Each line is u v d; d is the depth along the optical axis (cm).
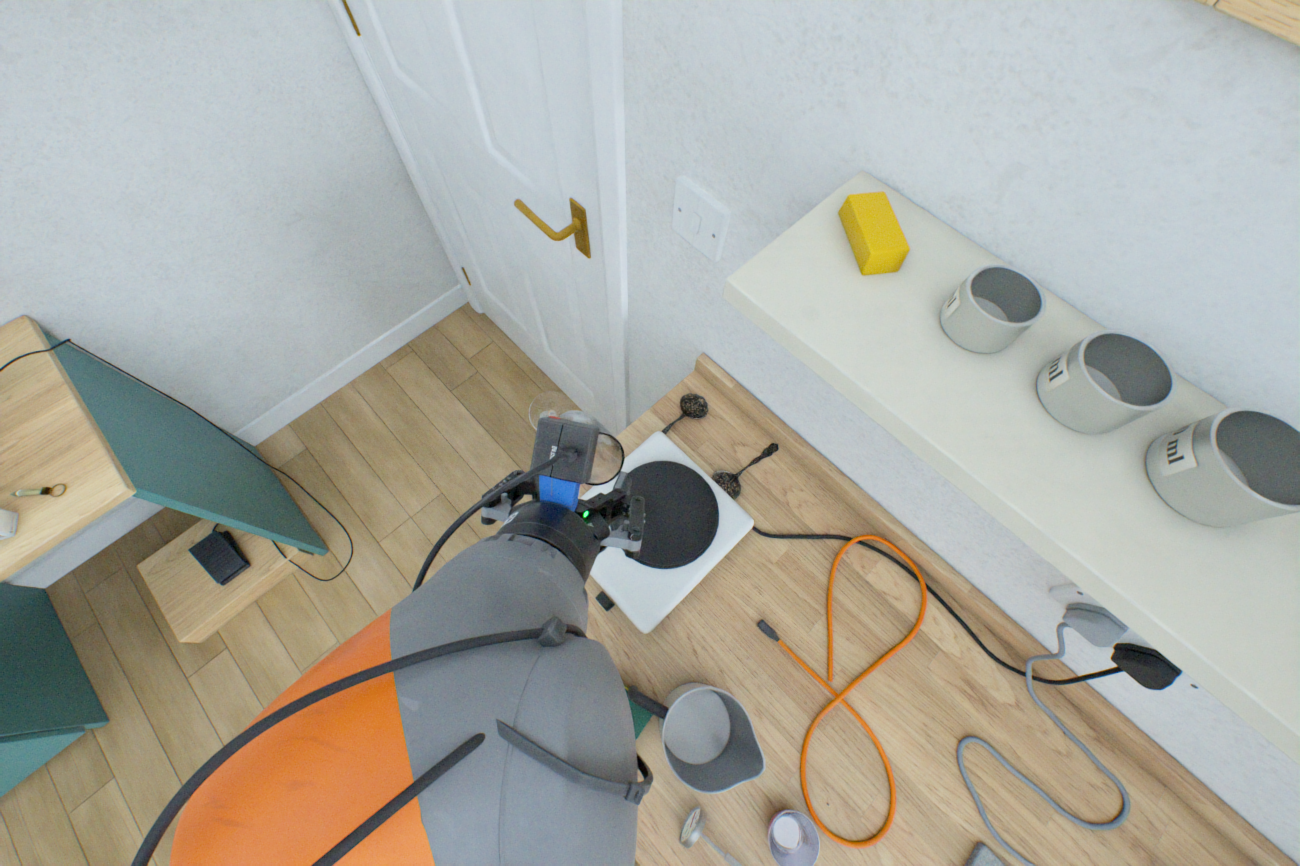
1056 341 38.5
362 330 181.1
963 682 72.7
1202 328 34.9
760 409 84.9
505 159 101.2
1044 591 64.1
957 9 33.6
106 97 99.3
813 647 74.2
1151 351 33.7
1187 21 26.9
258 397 169.8
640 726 67.1
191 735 145.7
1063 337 38.6
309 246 147.3
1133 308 37.2
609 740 20.6
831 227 42.7
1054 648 70.1
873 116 42.1
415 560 166.0
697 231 66.9
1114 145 32.2
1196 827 66.3
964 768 68.0
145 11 95.3
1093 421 34.0
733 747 66.1
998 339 36.1
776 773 68.0
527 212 92.3
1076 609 59.1
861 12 37.8
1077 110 32.5
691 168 62.0
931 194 42.7
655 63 55.6
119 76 98.6
